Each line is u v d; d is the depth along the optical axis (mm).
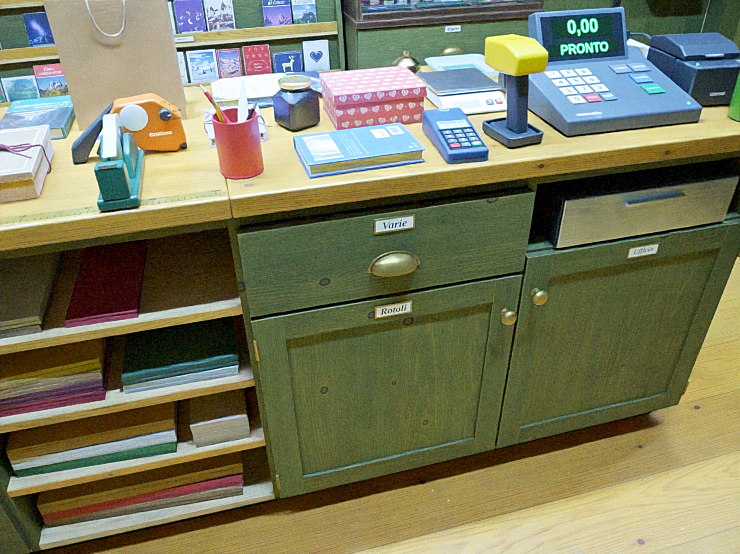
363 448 1438
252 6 2636
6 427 1149
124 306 1106
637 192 1208
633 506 1531
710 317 1493
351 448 1427
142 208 949
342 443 1408
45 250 973
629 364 1526
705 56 1272
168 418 1280
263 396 1250
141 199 974
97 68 1181
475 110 1262
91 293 1141
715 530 1469
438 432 1478
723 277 1420
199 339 1269
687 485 1578
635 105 1192
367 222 1078
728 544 1438
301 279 1110
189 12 2568
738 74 1260
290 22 2687
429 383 1370
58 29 1121
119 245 1283
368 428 1402
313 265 1100
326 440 1388
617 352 1485
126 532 1484
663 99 1214
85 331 1077
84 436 1244
